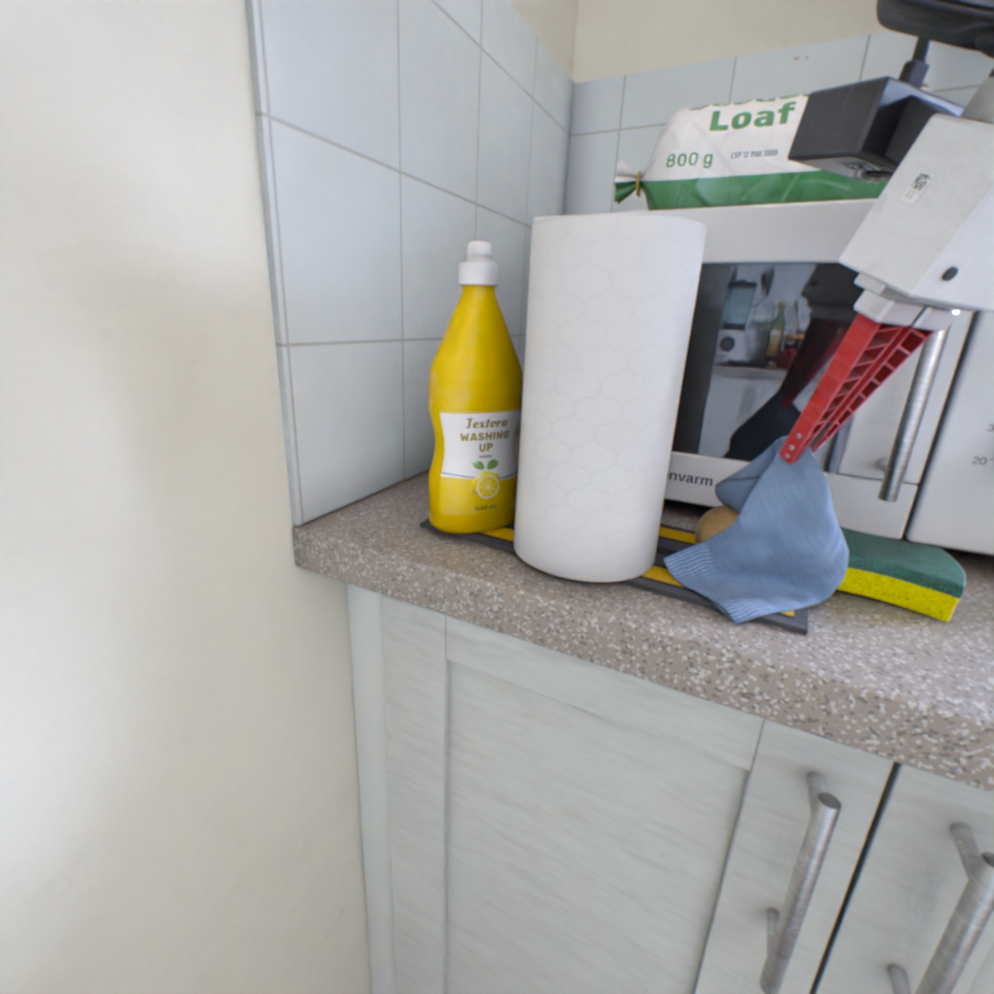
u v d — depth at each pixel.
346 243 0.435
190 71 0.309
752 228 0.414
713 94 0.723
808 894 0.312
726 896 0.390
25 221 0.253
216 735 0.413
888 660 0.294
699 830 0.395
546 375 0.335
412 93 0.475
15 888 0.301
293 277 0.393
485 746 0.475
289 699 0.481
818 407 0.301
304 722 0.506
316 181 0.397
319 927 0.590
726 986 0.413
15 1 0.237
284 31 0.351
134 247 0.299
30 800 0.300
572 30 0.774
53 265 0.266
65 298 0.273
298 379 0.415
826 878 0.350
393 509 0.492
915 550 0.372
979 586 0.384
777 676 0.289
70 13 0.255
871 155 0.263
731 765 0.368
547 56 0.701
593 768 0.425
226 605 0.400
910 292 0.232
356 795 0.612
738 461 0.466
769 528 0.331
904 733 0.267
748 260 0.422
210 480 0.369
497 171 0.637
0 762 0.283
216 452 0.369
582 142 0.814
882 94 0.250
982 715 0.255
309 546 0.440
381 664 0.532
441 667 0.462
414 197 0.504
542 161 0.745
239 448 0.386
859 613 0.342
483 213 0.625
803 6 0.663
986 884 0.265
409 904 0.588
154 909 0.389
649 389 0.322
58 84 0.256
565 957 0.503
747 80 0.702
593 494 0.341
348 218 0.432
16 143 0.246
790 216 0.401
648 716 0.379
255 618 0.428
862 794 0.324
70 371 0.281
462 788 0.505
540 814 0.467
